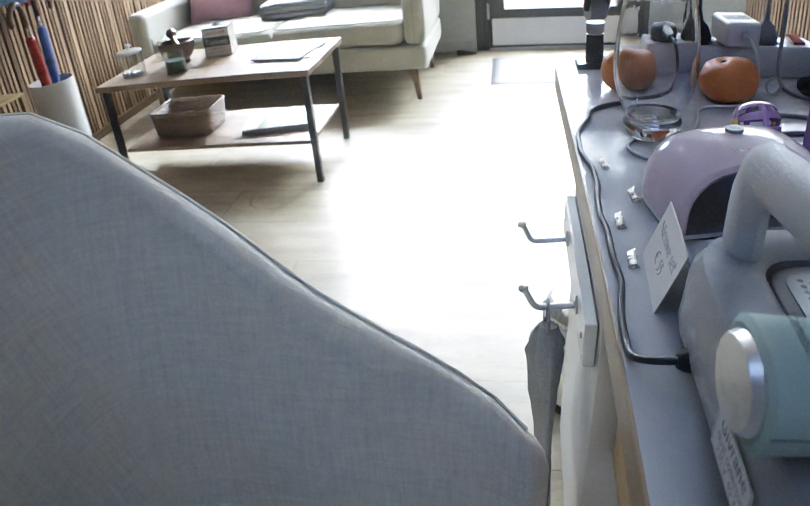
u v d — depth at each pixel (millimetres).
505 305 1643
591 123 658
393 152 2611
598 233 464
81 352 541
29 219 508
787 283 295
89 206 531
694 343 298
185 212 540
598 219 482
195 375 574
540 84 3247
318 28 3035
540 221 2006
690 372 306
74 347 537
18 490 464
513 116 2859
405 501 571
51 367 517
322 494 590
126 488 568
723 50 746
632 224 471
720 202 475
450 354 1497
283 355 551
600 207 489
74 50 2964
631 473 296
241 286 539
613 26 3757
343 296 1747
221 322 554
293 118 2534
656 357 313
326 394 554
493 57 3792
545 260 1809
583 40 3833
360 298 1732
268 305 540
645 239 451
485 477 537
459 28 3915
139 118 3433
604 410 681
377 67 3087
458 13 3867
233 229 561
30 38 2303
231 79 2237
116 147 3045
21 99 2233
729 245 316
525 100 3042
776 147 265
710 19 3626
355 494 581
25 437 482
